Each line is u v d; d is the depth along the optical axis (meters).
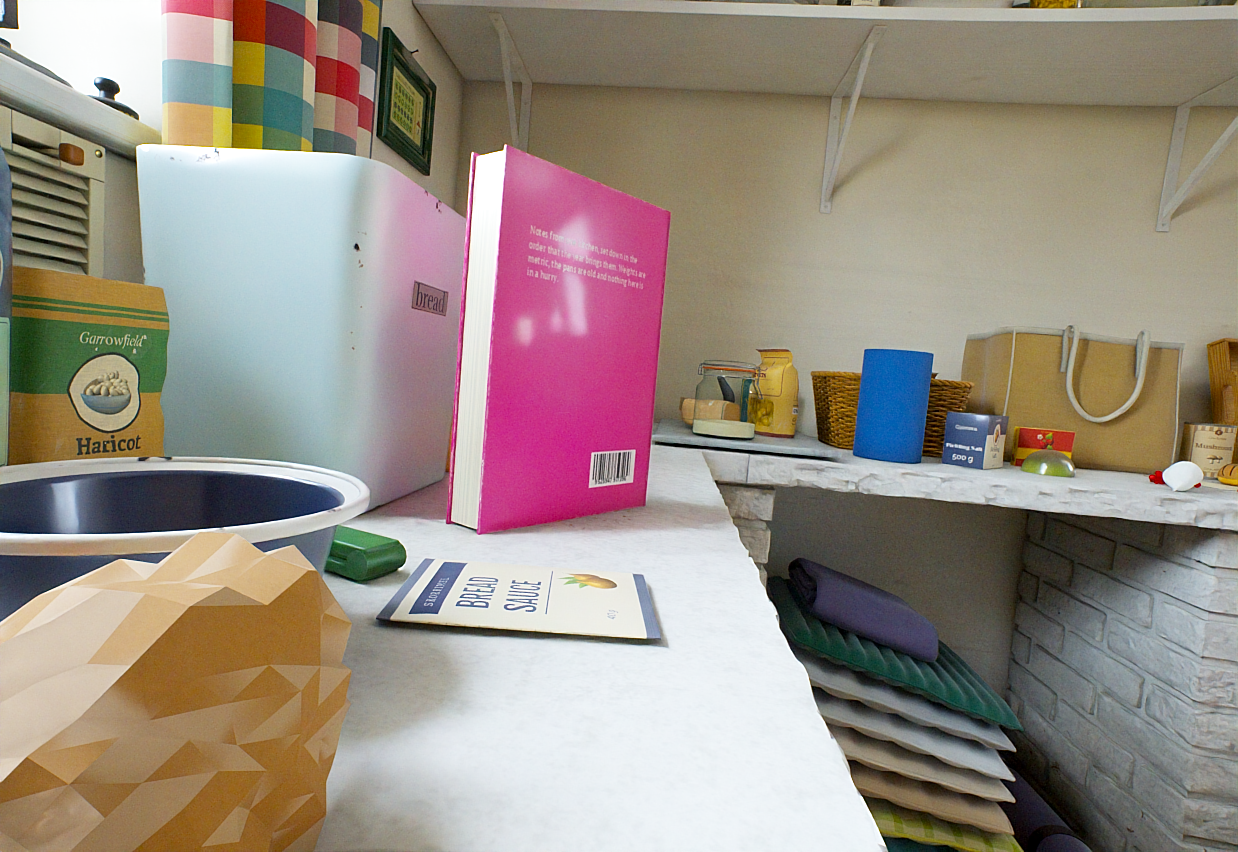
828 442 1.409
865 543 1.632
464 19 1.354
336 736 0.172
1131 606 1.235
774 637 0.321
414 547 0.419
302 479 0.306
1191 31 1.221
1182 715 1.109
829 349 1.612
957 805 1.126
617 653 0.286
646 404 0.591
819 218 1.595
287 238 0.444
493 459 0.462
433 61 1.447
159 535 0.189
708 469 0.888
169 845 0.112
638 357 0.575
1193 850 1.099
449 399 0.630
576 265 0.504
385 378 0.490
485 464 0.457
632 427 0.579
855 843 0.180
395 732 0.213
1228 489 1.176
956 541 1.612
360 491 0.272
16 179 0.551
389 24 1.224
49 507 0.267
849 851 0.176
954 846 1.119
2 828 0.099
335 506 0.281
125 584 0.142
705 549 0.473
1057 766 1.420
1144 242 1.533
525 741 0.214
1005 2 1.242
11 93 0.536
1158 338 1.543
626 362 0.563
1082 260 1.547
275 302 0.450
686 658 0.287
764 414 1.293
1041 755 1.464
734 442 1.118
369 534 0.372
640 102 1.616
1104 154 1.529
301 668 0.155
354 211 0.440
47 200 0.581
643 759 0.209
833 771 0.212
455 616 0.298
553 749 0.211
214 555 0.160
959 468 1.159
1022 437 1.277
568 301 0.502
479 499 0.458
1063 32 1.239
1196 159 1.514
